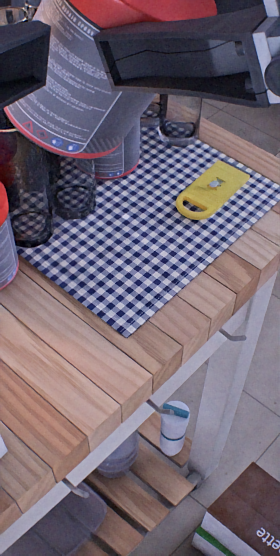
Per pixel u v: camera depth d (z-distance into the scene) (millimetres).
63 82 269
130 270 599
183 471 1387
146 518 1196
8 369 528
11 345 544
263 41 175
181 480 1252
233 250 619
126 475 1259
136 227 636
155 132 738
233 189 664
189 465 1288
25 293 581
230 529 1063
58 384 519
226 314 593
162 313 569
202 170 694
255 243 626
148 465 1274
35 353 539
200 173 691
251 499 1094
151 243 622
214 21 198
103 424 501
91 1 236
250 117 2259
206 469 1237
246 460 1405
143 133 736
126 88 242
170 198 664
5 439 485
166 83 229
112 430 527
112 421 514
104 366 532
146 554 1257
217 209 650
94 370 529
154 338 551
